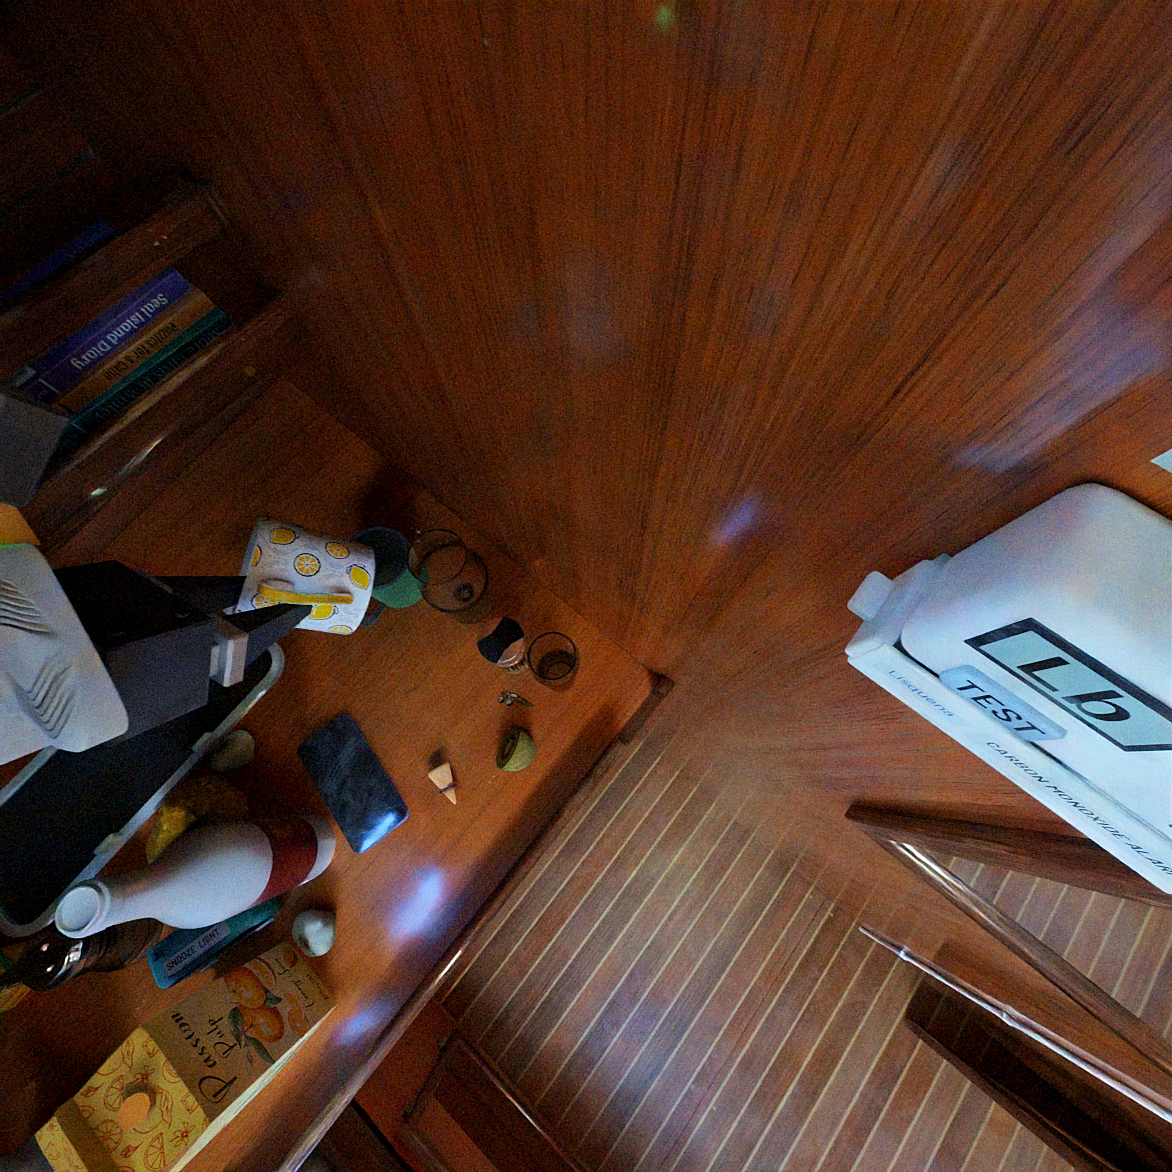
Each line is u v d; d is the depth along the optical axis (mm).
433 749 646
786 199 132
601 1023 1267
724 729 646
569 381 268
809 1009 1271
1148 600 118
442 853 609
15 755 240
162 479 760
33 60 455
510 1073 1238
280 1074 545
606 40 132
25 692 217
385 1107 911
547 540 527
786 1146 1190
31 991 570
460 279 263
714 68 121
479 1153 960
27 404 199
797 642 322
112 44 325
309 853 551
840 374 160
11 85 490
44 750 642
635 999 1281
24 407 199
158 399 452
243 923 535
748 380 187
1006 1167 1174
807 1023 1262
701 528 293
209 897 424
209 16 236
